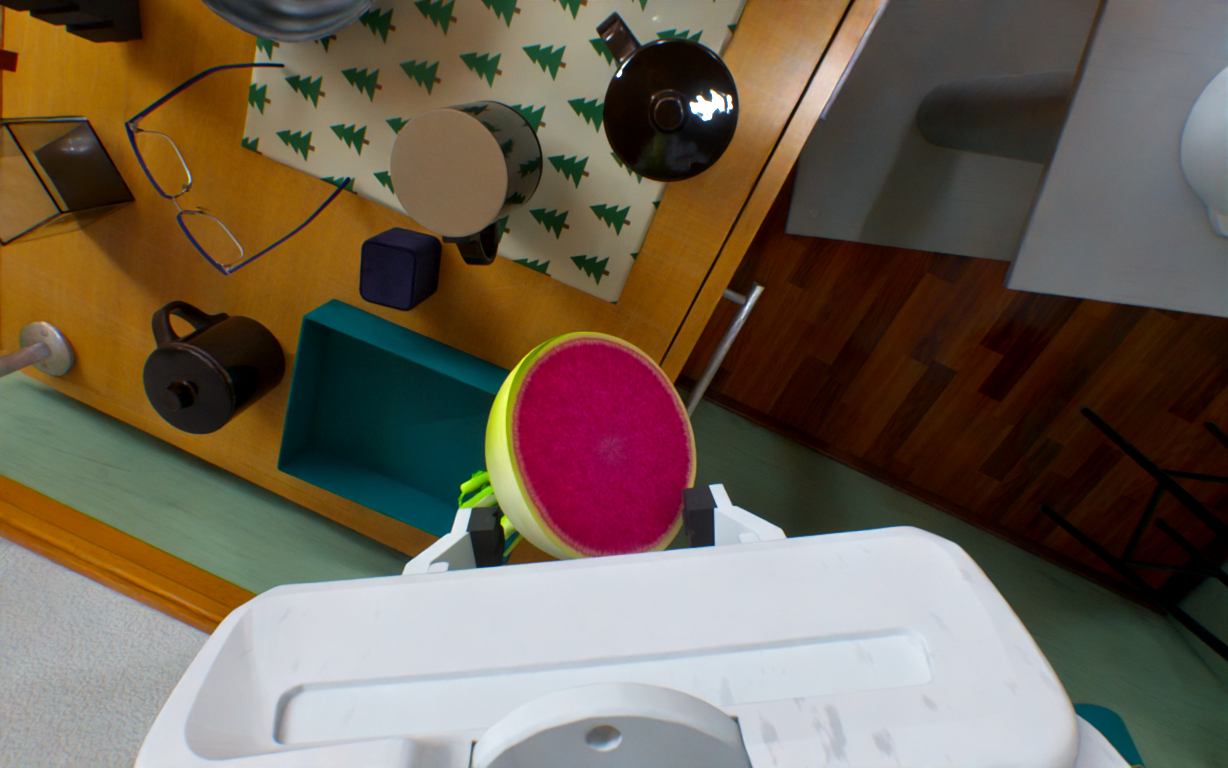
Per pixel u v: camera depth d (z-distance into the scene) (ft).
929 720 0.385
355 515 2.191
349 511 2.188
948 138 3.589
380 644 0.492
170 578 1.871
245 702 0.444
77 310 2.044
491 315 1.817
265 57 1.630
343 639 0.501
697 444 4.134
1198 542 4.826
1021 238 1.956
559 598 0.524
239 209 1.813
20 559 1.775
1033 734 0.372
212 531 2.115
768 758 0.374
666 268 1.685
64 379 2.168
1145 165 1.808
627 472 0.720
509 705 0.438
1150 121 1.764
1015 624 0.452
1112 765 0.391
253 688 0.458
